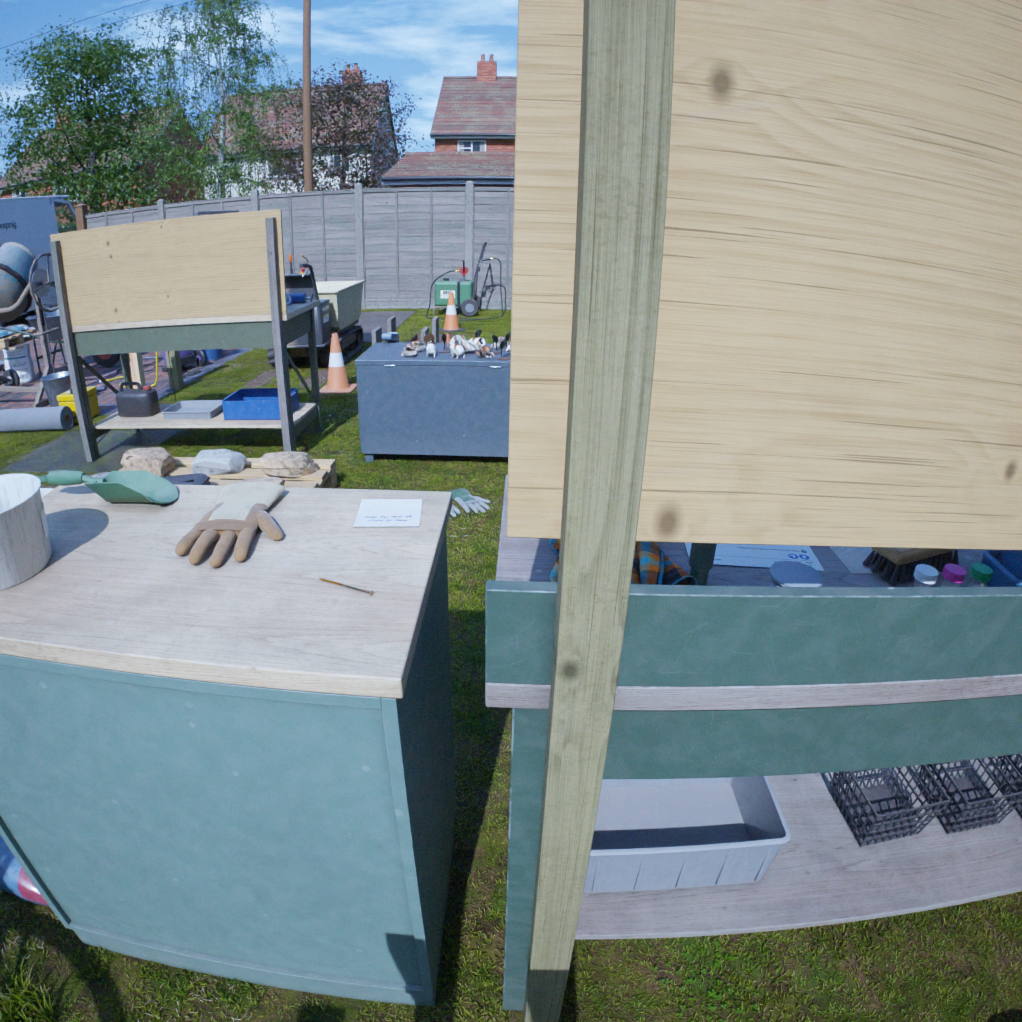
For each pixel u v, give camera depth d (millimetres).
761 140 455
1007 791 1189
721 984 1118
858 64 421
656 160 415
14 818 909
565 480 560
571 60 437
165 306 3315
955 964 1075
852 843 1199
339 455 3799
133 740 787
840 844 1200
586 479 521
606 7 370
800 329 520
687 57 431
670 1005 1082
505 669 686
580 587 564
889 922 1202
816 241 487
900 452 563
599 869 1091
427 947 968
